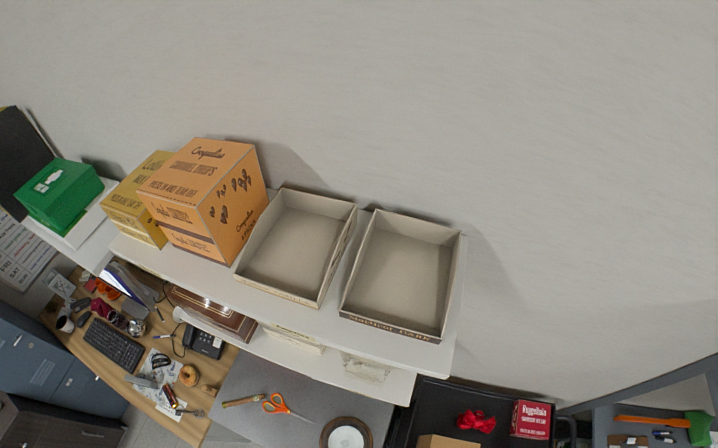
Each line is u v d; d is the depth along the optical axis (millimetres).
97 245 533
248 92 350
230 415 827
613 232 329
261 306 349
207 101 378
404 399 536
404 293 364
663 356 506
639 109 207
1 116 454
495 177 341
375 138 356
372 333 332
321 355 587
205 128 424
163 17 277
